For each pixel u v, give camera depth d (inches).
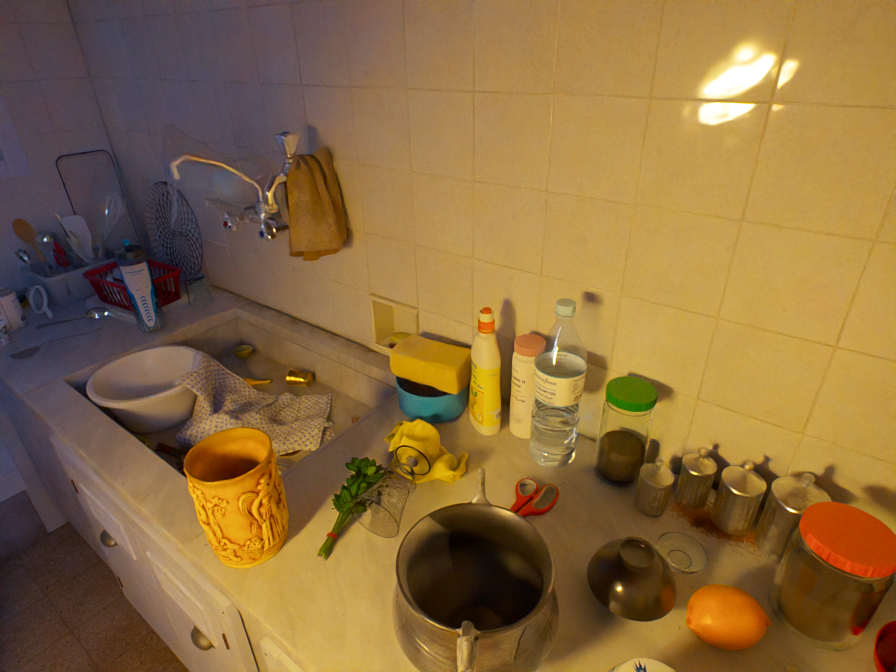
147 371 56.35
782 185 27.71
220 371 57.00
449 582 29.88
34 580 73.93
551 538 33.71
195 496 29.95
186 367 56.51
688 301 33.07
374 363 52.35
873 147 24.94
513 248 39.43
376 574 31.72
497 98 35.53
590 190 34.11
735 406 33.86
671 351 35.05
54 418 45.97
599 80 31.16
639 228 33.14
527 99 34.29
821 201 26.96
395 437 40.87
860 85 24.37
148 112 63.54
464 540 30.25
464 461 37.67
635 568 27.66
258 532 31.48
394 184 44.12
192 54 53.88
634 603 27.33
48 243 70.46
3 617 69.16
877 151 24.91
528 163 36.01
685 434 36.82
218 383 56.46
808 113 25.92
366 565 32.28
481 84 35.82
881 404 28.87
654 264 33.46
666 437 37.82
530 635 23.57
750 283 30.49
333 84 43.91
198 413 52.60
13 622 68.53
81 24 65.06
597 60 30.80
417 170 42.06
